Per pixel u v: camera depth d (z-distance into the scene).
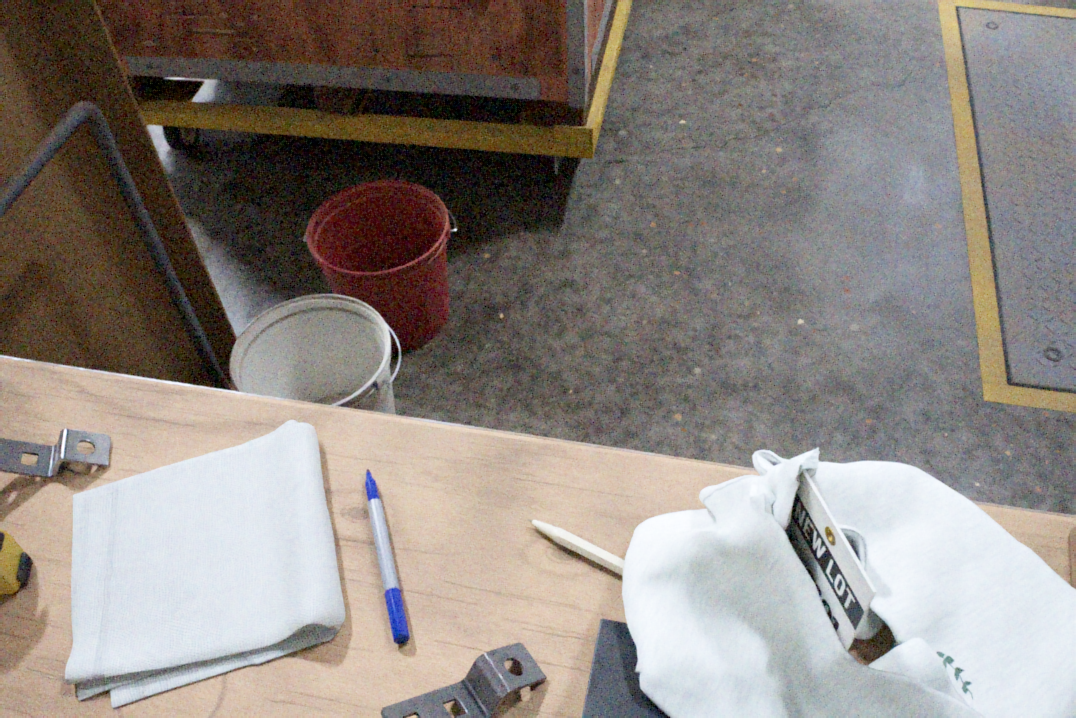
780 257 2.166
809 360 1.961
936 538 0.642
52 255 1.475
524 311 2.098
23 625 0.646
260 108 2.319
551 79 2.077
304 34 2.109
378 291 1.872
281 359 1.838
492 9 1.977
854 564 0.472
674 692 0.521
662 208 2.300
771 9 2.874
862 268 2.128
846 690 0.531
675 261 2.176
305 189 2.423
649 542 0.595
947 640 0.597
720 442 1.837
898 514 0.657
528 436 0.732
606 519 0.678
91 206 1.552
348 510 0.695
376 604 0.644
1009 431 1.818
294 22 2.090
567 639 0.620
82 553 0.674
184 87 2.463
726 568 0.544
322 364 1.902
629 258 2.192
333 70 2.165
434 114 2.609
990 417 1.842
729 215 2.270
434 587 0.650
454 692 0.592
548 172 2.322
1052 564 0.636
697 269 2.155
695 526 0.623
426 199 1.989
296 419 0.753
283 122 2.278
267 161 2.509
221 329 1.865
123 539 0.678
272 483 0.699
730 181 2.353
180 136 2.490
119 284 1.655
